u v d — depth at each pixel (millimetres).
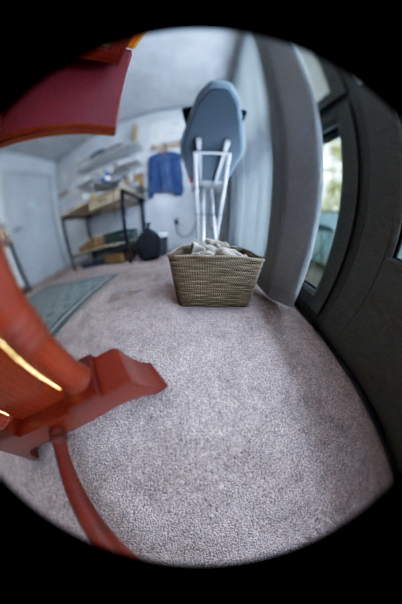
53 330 289
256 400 184
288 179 224
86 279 825
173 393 207
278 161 225
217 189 1040
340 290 245
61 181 697
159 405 180
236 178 750
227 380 235
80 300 513
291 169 194
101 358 150
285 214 300
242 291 443
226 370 259
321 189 167
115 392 116
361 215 111
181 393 209
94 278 824
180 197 1236
